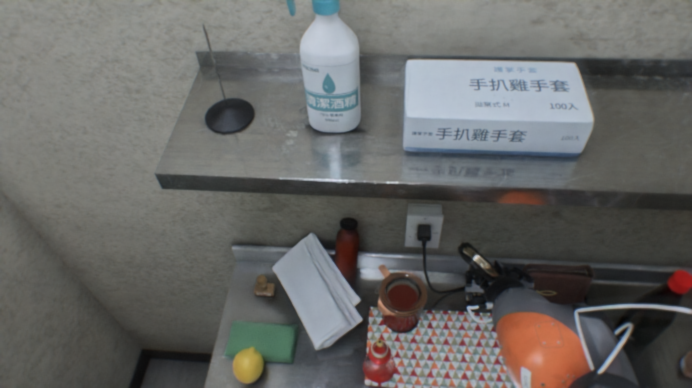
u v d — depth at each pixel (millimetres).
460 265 1230
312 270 1161
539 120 647
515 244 1181
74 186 1155
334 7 604
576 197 667
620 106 750
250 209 1165
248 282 1267
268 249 1256
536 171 677
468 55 797
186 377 1922
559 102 667
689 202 655
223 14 779
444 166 690
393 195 696
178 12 783
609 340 731
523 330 763
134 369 1863
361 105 776
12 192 1195
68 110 968
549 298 1081
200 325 1699
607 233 1119
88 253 1388
